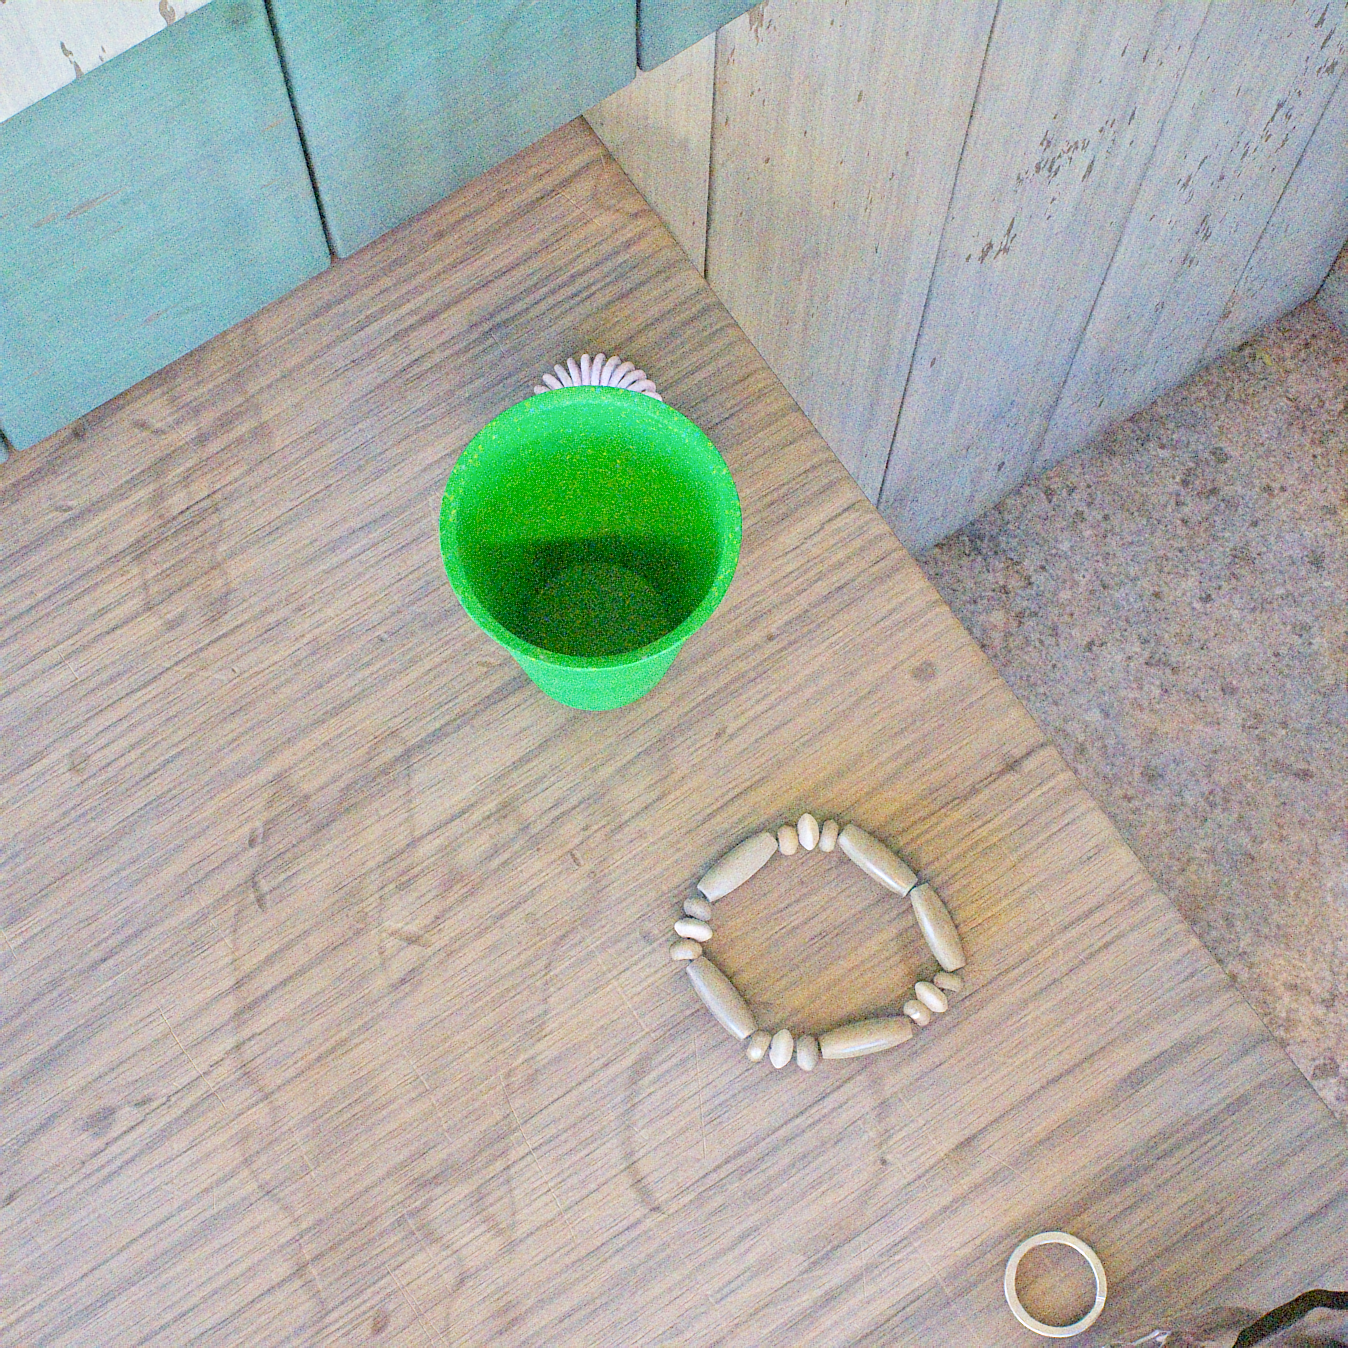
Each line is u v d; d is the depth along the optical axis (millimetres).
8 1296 792
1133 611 1824
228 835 832
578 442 783
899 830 834
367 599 854
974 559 1834
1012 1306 790
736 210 1113
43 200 743
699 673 848
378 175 846
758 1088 811
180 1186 802
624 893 828
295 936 823
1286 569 1833
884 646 851
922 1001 811
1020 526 1841
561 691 807
